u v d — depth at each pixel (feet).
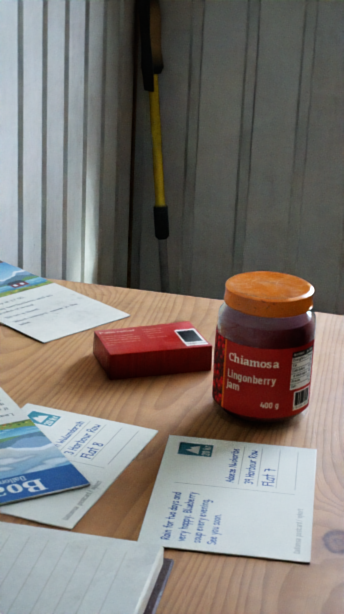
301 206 6.397
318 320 3.689
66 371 3.266
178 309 3.720
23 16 4.661
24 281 3.869
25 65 4.747
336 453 2.905
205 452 2.870
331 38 6.071
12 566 2.303
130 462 2.811
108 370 3.225
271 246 6.500
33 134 4.933
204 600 2.330
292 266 6.535
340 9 6.015
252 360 2.924
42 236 5.248
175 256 6.642
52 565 2.312
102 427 2.964
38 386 3.173
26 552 2.349
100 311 3.662
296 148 6.318
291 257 6.520
